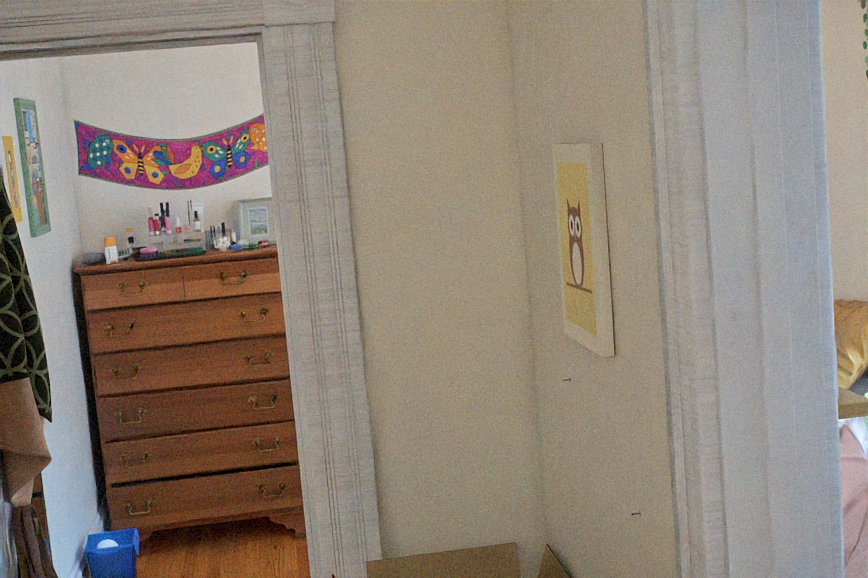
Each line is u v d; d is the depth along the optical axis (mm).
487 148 2276
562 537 2231
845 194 5447
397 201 2264
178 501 5638
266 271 5628
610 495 1857
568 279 1899
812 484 1371
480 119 2268
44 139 5265
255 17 2171
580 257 1812
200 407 5661
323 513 2291
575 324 1881
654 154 1414
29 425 2989
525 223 2275
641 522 1703
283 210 2238
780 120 1307
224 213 6058
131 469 5640
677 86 1314
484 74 2259
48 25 2125
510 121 2276
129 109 5939
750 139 1312
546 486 2328
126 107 5936
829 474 1385
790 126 1320
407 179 2262
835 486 1388
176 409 5647
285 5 2173
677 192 1348
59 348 5117
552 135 1994
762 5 1289
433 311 2298
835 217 5566
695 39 1306
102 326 5567
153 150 5968
